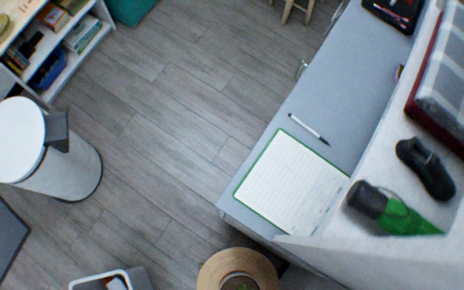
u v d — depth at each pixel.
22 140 1.080
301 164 0.885
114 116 1.841
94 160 1.654
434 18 0.574
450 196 0.464
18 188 1.715
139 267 1.578
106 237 1.680
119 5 1.750
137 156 1.791
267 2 2.063
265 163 0.882
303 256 0.706
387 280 0.334
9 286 1.568
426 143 0.505
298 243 0.548
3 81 1.660
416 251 0.198
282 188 0.868
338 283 0.816
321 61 0.967
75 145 1.415
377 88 0.954
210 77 1.916
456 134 0.455
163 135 1.824
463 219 0.171
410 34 0.991
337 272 0.587
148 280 1.607
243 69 1.935
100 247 1.665
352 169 0.891
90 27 1.810
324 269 0.698
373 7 1.027
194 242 1.695
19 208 1.688
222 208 0.855
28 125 1.095
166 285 1.634
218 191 1.763
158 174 1.773
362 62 0.973
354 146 0.907
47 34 1.566
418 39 0.562
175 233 1.702
